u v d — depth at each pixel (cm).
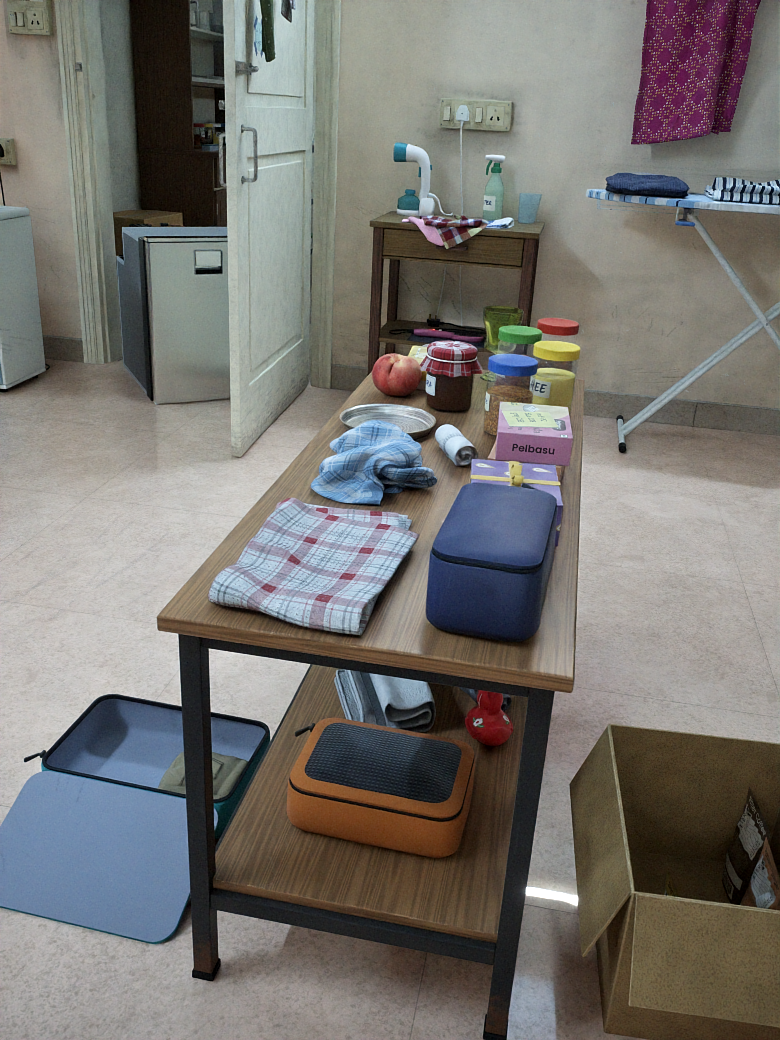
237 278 282.9
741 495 299.3
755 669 203.5
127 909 132.8
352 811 123.4
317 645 98.9
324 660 101.7
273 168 307.3
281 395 348.2
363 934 116.3
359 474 136.6
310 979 125.7
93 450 306.8
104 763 163.4
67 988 122.6
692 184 332.8
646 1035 119.7
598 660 203.6
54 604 213.8
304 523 120.5
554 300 357.5
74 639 200.6
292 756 142.4
